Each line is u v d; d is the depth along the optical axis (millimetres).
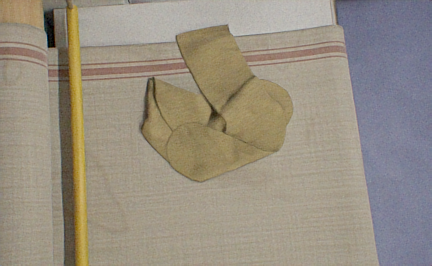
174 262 884
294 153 920
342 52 954
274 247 891
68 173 900
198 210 900
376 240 1786
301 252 889
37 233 790
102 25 962
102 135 919
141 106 934
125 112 931
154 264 883
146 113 931
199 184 909
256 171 914
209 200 904
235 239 892
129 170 911
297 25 965
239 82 941
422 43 1916
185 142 917
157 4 970
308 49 953
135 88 939
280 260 887
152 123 909
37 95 833
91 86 934
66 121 918
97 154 911
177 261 884
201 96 912
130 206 898
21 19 844
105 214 891
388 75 1893
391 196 1814
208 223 897
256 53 954
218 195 906
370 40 1917
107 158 912
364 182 918
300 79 943
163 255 885
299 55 952
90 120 924
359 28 1925
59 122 916
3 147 794
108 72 940
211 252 888
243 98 907
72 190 896
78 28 918
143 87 940
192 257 886
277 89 938
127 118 929
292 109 932
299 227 897
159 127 914
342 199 903
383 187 1819
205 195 906
